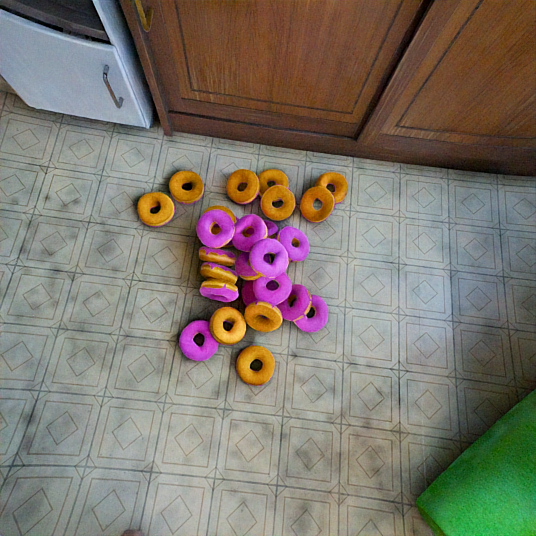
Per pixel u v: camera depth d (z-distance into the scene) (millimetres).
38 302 881
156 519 773
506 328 943
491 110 834
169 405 835
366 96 848
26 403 818
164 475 795
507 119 857
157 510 777
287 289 845
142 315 888
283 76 818
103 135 1022
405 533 799
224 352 876
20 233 926
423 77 760
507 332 940
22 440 799
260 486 802
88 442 804
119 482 787
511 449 788
